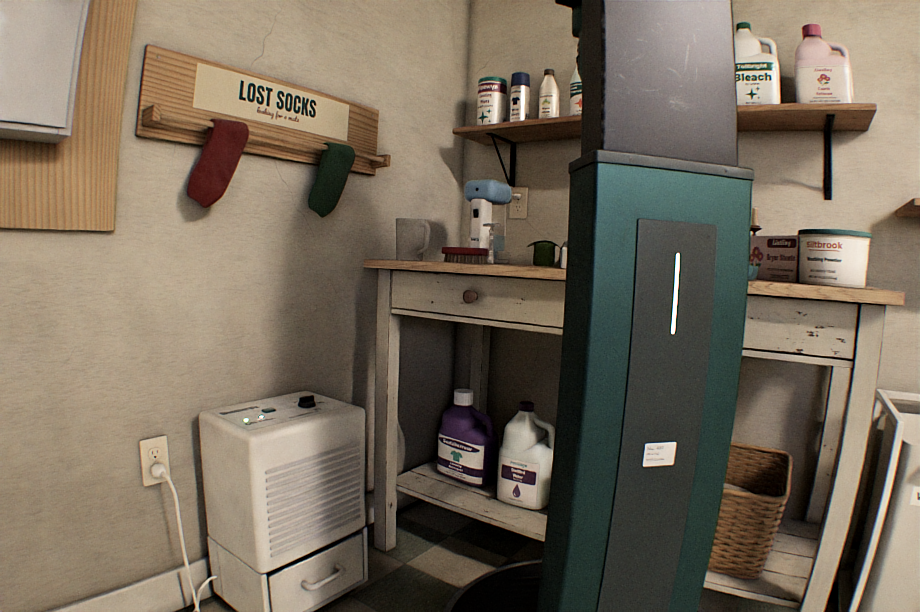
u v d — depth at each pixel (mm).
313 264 1490
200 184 1099
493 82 1802
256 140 1274
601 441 653
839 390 1237
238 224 1278
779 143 1382
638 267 638
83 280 971
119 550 1041
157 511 1126
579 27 842
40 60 745
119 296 1040
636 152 644
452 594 1350
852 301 815
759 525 1012
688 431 662
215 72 1154
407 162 1780
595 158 624
